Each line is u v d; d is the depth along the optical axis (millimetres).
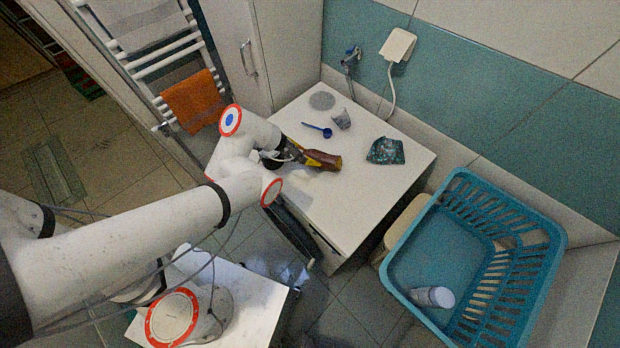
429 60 679
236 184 426
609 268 579
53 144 1975
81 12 666
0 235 205
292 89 1004
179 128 1233
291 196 756
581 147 548
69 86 2368
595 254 640
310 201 745
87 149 1942
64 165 1860
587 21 426
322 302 1323
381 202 736
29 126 2097
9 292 183
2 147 1980
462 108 697
